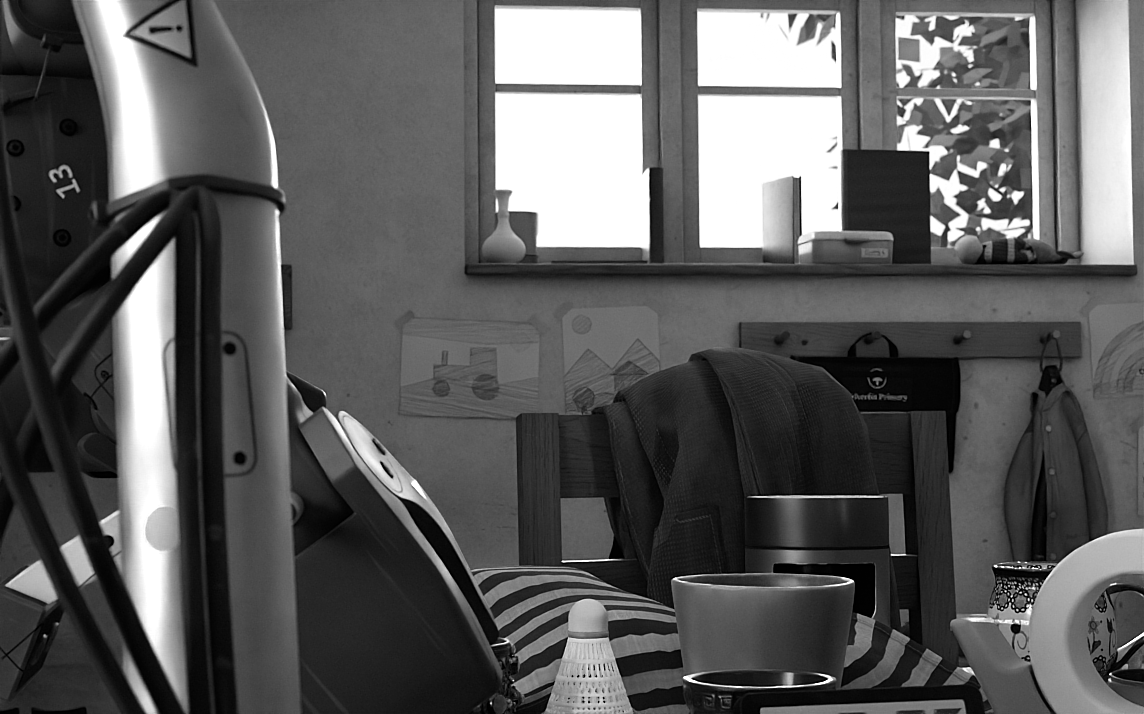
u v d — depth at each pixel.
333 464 0.721
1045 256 4.516
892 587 1.748
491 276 4.231
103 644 0.457
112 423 0.734
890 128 4.692
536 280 4.241
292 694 0.503
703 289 4.279
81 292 0.742
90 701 4.103
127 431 0.508
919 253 4.539
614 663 1.139
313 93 4.208
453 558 0.782
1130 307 4.377
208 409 0.482
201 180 0.504
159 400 0.502
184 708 0.487
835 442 1.747
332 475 0.720
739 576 1.186
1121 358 4.369
